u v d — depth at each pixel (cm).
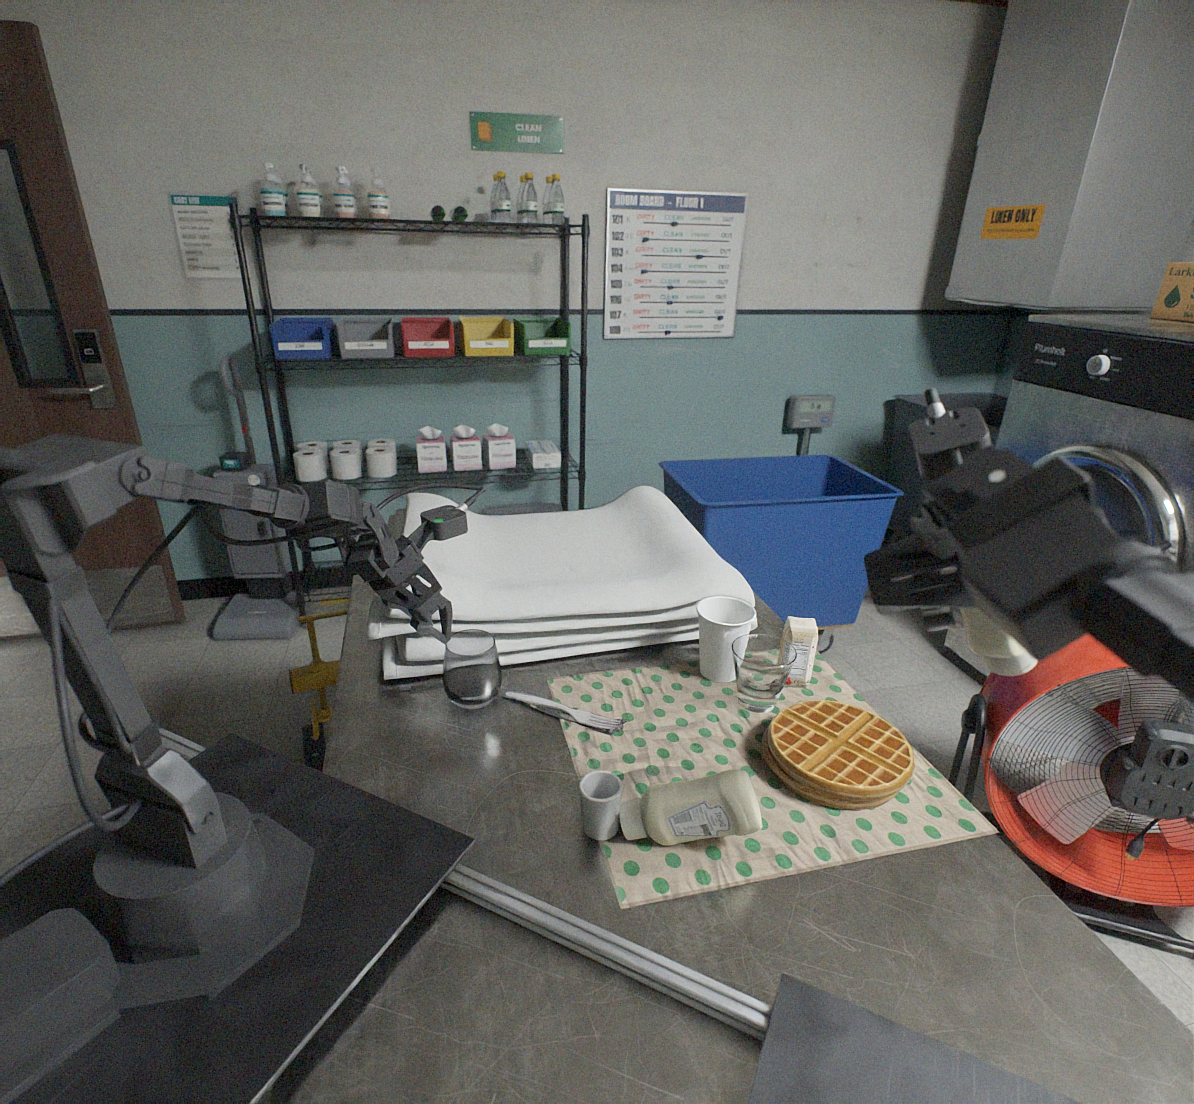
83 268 233.4
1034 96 262.3
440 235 276.9
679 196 290.9
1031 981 63.9
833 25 280.1
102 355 243.2
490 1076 55.7
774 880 73.5
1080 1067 57.2
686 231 297.3
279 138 251.9
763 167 295.7
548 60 261.8
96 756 216.7
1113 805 153.3
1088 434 210.5
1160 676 27.7
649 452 336.0
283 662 266.6
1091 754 163.8
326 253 270.0
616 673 108.3
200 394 279.3
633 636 113.7
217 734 227.3
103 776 59.3
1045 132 258.5
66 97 233.5
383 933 64.1
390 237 273.0
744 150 291.2
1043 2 255.5
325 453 285.7
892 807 83.4
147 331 266.2
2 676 255.0
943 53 294.5
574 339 305.9
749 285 314.8
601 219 288.7
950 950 66.5
